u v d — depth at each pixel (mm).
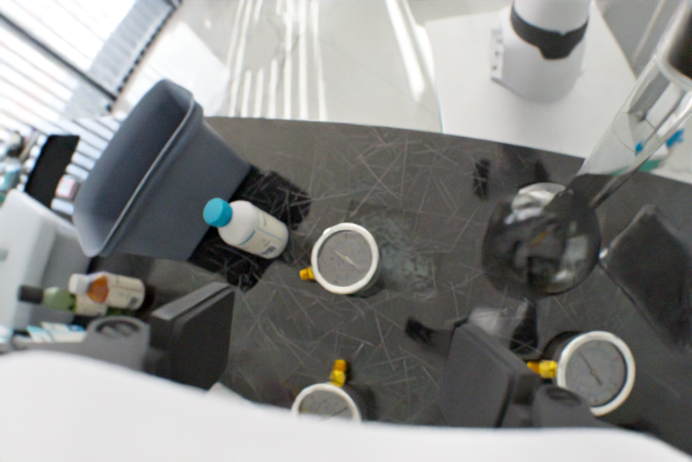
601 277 240
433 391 260
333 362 298
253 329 337
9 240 408
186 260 401
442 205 312
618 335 220
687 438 165
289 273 344
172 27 2673
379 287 307
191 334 67
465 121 498
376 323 297
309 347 310
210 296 81
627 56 990
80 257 460
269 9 2106
